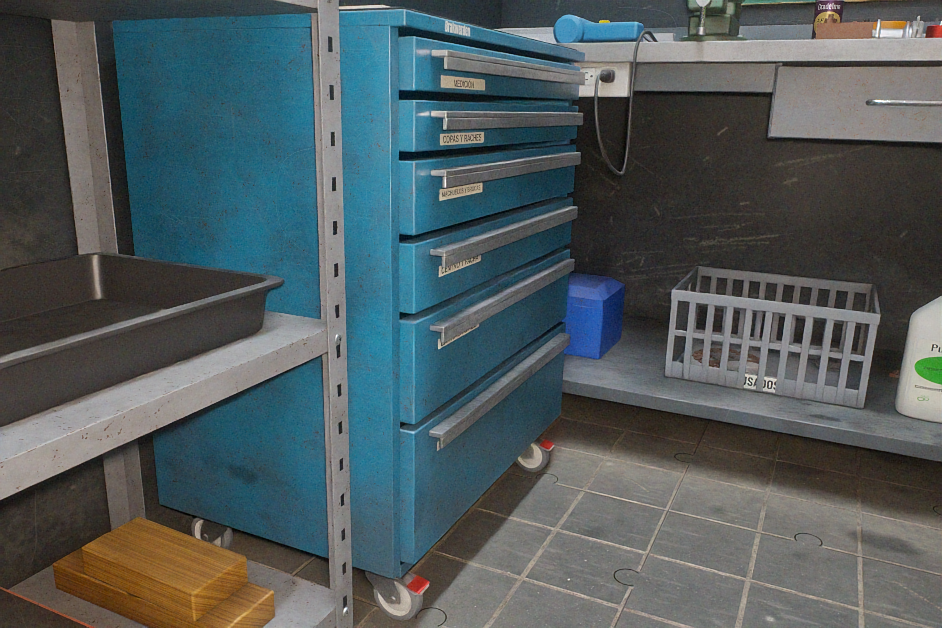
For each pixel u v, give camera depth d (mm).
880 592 1223
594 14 2079
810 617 1158
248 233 1012
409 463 1013
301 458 1065
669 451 1713
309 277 985
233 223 1019
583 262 2258
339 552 983
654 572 1262
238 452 1117
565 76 1270
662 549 1329
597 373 1701
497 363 1228
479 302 1113
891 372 1725
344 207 936
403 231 933
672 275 2152
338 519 970
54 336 836
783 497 1519
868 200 1897
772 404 1542
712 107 2004
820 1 1709
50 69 986
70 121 1014
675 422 1874
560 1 2110
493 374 1223
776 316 1829
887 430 1428
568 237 1472
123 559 956
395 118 890
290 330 887
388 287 935
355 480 1032
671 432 1815
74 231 1049
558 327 1496
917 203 1853
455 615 1144
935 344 1436
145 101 1036
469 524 1395
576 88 1396
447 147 974
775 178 1978
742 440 1779
